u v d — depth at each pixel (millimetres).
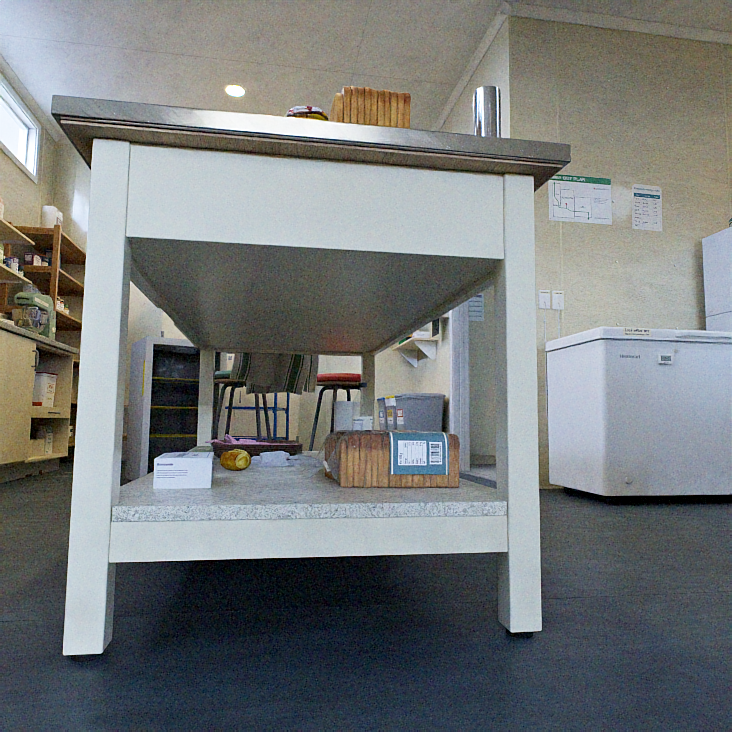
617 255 3579
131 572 1421
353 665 896
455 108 4624
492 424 5227
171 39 3955
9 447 3240
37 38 3961
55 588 1281
